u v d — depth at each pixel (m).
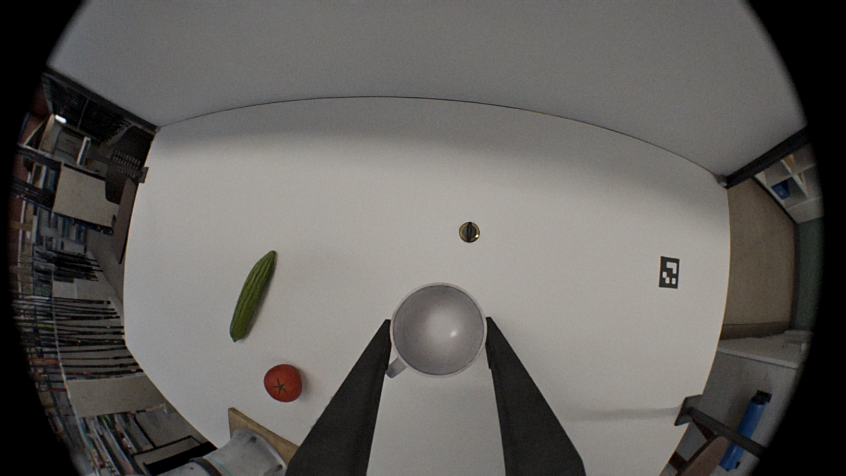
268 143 0.471
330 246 0.412
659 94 0.222
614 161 0.342
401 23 0.259
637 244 0.320
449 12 0.230
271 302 0.421
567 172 0.356
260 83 0.413
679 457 0.268
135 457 0.515
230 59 0.329
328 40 0.299
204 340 0.447
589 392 0.306
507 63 0.292
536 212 0.359
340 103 0.449
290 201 0.439
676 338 0.281
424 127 0.409
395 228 0.395
